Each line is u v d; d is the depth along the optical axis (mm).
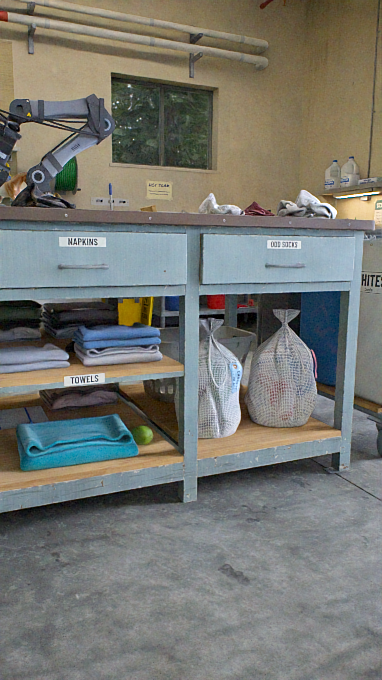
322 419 2417
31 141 4633
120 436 1566
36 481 1417
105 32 4544
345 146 5071
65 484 1449
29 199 1357
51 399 2009
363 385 2001
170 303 4804
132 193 5063
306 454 1772
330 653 1013
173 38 4991
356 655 1009
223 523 1492
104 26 4728
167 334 2391
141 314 4960
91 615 1113
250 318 5796
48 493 1434
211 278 1512
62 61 4634
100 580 1231
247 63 5327
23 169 4642
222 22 5157
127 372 1475
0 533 1430
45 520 1500
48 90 4624
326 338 2187
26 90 4554
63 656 1001
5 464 1515
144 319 4873
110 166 4940
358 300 1759
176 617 1109
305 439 1763
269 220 1537
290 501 1625
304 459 1953
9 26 4427
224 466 1648
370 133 4732
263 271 1577
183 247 1463
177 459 1580
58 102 1592
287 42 5467
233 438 1738
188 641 1042
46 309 2126
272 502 1618
